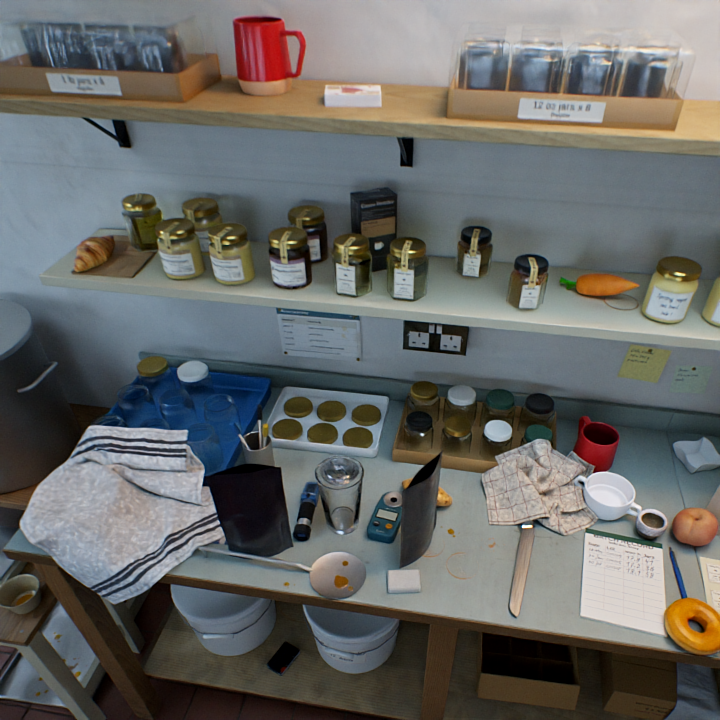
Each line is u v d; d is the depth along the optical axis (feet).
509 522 4.084
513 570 3.818
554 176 3.711
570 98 2.829
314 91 3.345
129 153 4.061
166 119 3.104
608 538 3.985
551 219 3.892
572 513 4.150
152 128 3.922
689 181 3.604
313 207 3.970
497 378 4.813
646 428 4.833
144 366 4.827
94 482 4.074
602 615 3.561
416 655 5.814
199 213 3.922
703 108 3.164
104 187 4.258
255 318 4.807
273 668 5.648
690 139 2.776
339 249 3.550
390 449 4.629
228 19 3.431
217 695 6.166
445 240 4.108
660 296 3.448
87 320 5.106
